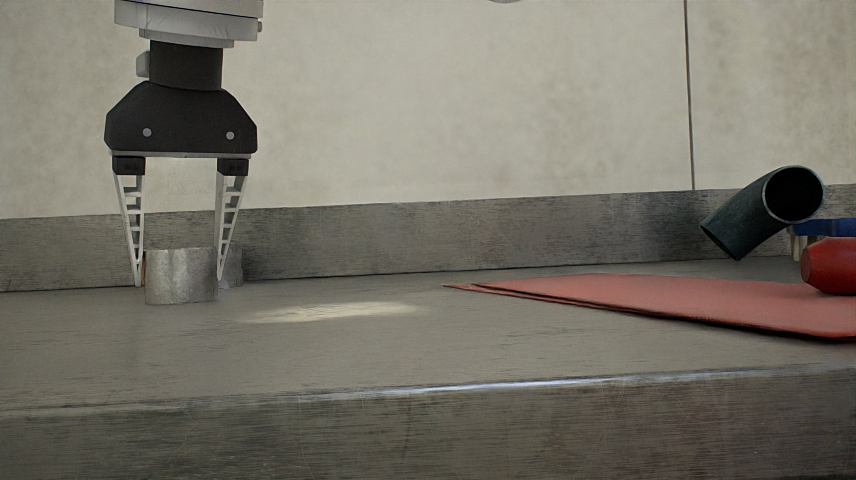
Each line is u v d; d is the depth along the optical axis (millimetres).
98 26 791
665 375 202
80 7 790
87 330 369
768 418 203
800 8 831
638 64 822
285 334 319
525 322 324
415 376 212
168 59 471
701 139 825
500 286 495
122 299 579
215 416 195
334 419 197
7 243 757
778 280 487
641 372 204
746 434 203
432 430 198
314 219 774
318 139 803
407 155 808
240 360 254
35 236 759
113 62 791
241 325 361
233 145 516
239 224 769
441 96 810
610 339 265
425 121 809
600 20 819
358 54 805
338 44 804
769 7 830
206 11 448
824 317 272
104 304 536
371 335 304
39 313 483
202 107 495
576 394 200
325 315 381
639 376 202
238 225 769
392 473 198
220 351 278
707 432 202
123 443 194
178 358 265
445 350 256
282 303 477
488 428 199
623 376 202
